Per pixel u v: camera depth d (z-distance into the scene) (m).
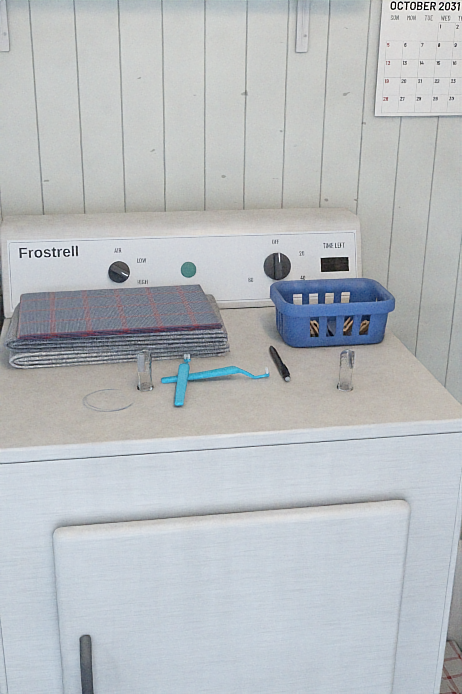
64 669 1.220
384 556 1.235
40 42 1.642
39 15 1.624
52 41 1.644
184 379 1.290
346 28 1.724
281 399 1.265
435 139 1.838
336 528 1.203
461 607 2.079
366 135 1.810
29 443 1.131
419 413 1.227
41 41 1.641
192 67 1.703
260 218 1.660
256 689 1.286
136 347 1.373
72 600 1.176
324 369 1.371
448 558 1.300
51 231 1.586
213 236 1.631
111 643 1.213
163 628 1.218
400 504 1.218
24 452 1.121
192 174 1.781
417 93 1.787
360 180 1.844
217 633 1.236
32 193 1.742
